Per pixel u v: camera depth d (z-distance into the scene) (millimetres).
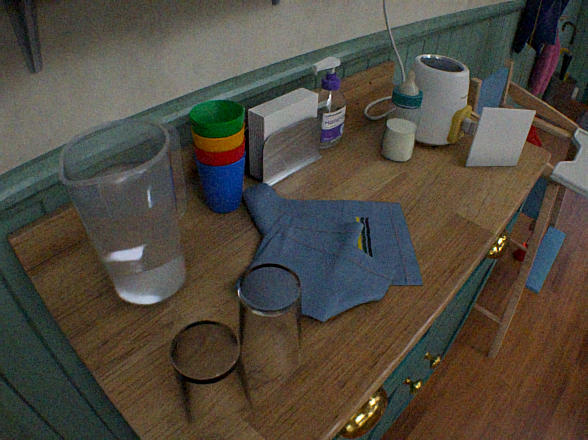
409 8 966
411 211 659
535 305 1636
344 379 441
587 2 2913
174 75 591
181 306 508
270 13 663
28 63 423
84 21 450
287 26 707
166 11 526
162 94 593
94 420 830
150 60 549
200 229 613
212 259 569
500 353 1464
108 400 836
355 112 908
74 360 707
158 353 457
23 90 436
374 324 497
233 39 636
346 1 785
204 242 593
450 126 770
